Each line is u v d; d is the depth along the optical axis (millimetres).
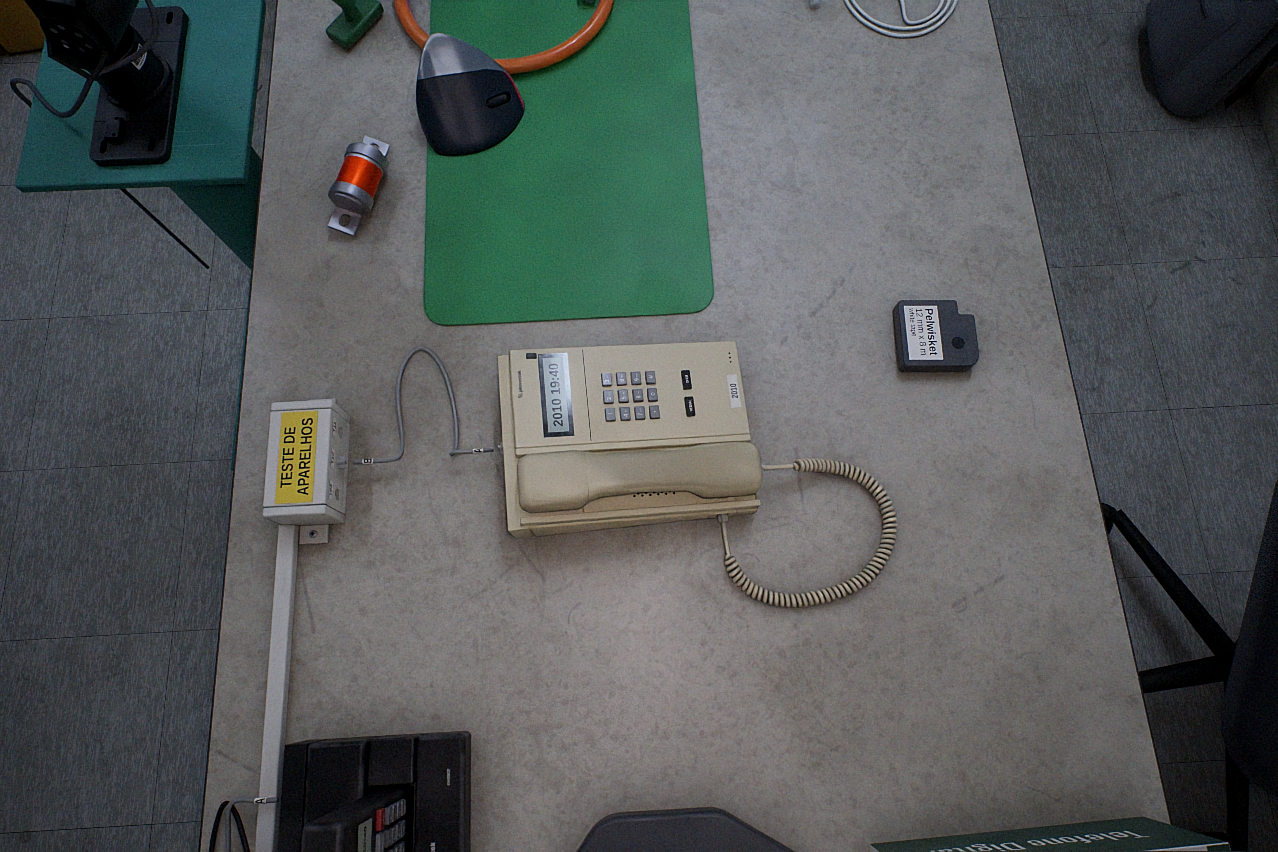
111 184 809
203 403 1499
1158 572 1315
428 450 708
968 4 847
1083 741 640
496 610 669
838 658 658
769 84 819
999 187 784
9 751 1326
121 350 1530
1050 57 1722
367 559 681
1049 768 634
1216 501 1445
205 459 1468
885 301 749
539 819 624
